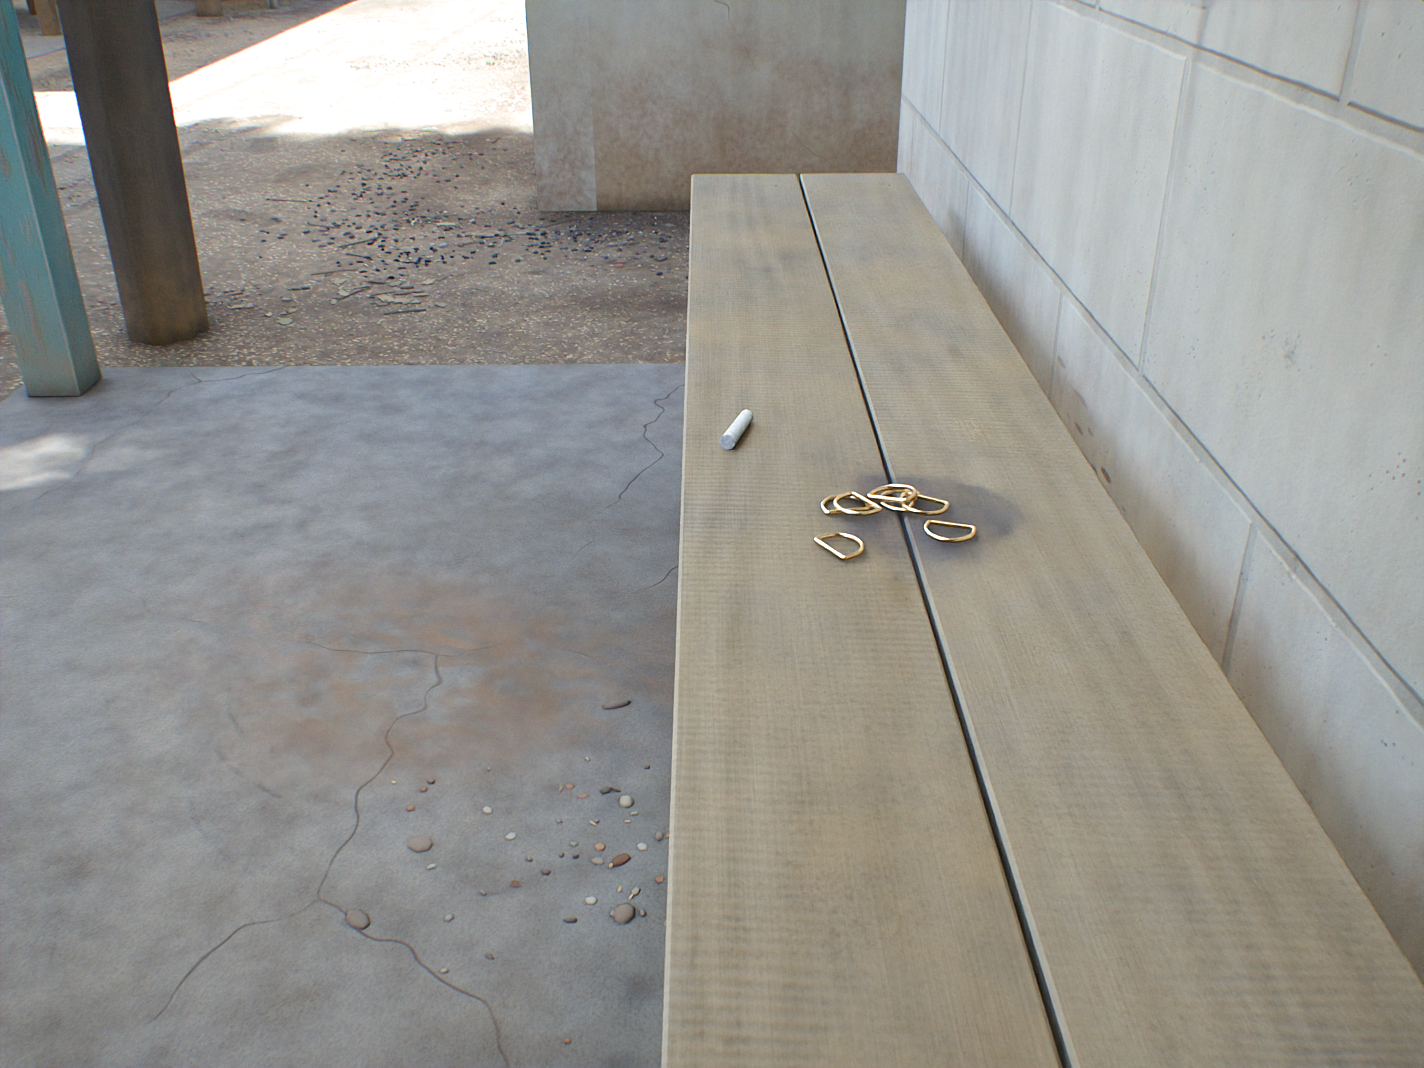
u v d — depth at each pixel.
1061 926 0.497
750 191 1.591
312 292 2.727
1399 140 0.602
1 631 1.525
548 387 2.223
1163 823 0.550
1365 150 0.633
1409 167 0.593
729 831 0.546
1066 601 0.715
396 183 3.643
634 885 1.144
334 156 3.978
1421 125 0.583
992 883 0.518
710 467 0.872
